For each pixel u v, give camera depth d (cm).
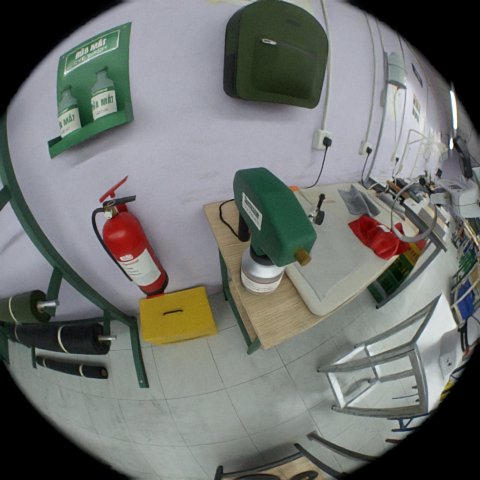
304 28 13.0
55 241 43.3
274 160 61.0
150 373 73.5
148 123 36.3
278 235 20.2
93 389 49.7
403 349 23.3
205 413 57.6
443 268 110.4
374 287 107.3
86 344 46.9
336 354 81.1
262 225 23.6
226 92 35.4
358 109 50.1
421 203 70.7
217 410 59.8
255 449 35.4
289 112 47.4
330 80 36.7
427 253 137.1
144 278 56.3
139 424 41.1
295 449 30.8
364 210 53.6
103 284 71.9
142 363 76.4
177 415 54.0
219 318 106.6
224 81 32.2
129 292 84.4
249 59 23.0
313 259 40.6
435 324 19.3
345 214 55.5
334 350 83.6
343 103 47.1
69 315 77.4
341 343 86.3
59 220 39.9
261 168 27.8
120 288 79.2
